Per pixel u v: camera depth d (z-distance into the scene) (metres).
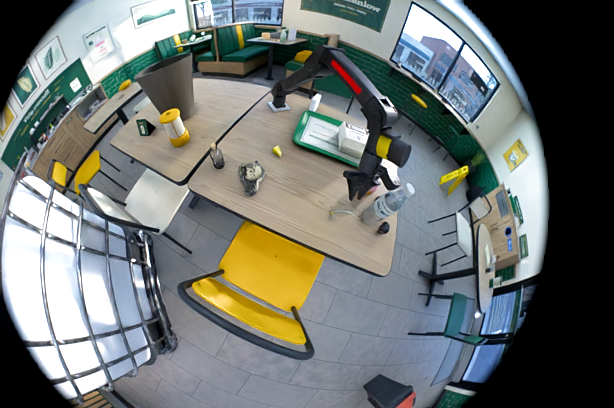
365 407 0.445
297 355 0.237
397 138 0.267
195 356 0.762
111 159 1.476
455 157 1.948
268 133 0.607
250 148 0.569
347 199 0.500
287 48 2.253
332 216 0.473
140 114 0.694
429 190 1.498
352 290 1.032
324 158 0.567
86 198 0.352
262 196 0.490
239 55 1.857
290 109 0.691
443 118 1.616
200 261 1.087
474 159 1.376
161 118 0.444
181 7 1.346
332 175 0.537
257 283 0.643
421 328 0.795
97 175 1.367
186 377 0.651
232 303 0.398
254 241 0.722
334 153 0.578
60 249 0.253
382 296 0.996
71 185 1.284
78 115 0.979
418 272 1.058
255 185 0.486
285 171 0.532
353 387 0.621
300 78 0.429
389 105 0.254
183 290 0.297
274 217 0.464
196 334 0.849
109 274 0.511
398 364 0.655
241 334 0.255
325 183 0.521
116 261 0.631
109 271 0.519
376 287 1.033
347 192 0.511
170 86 0.450
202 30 2.141
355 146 0.526
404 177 1.535
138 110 1.212
